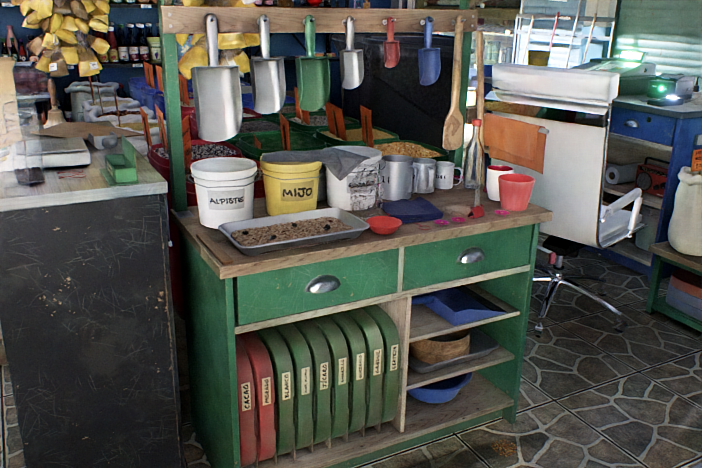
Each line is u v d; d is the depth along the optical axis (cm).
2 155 170.2
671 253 290.6
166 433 184.6
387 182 206.2
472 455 210.7
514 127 216.2
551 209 275.1
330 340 187.7
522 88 263.4
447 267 190.6
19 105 514.3
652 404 239.5
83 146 174.8
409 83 367.8
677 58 628.0
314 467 190.3
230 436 175.2
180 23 174.5
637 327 296.3
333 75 631.5
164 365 177.8
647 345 280.8
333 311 176.3
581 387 249.2
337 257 168.0
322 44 616.6
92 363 168.1
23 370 160.4
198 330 192.1
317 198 201.8
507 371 224.1
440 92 376.0
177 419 184.9
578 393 245.3
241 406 175.5
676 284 296.9
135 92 458.8
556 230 277.8
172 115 182.6
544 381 252.6
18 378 160.4
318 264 169.5
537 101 259.8
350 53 197.7
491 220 190.5
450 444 215.7
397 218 186.1
